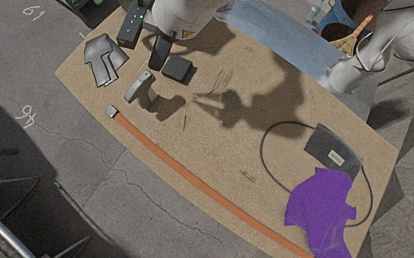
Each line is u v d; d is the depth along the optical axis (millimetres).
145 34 624
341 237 455
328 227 440
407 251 417
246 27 771
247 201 495
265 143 536
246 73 589
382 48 465
